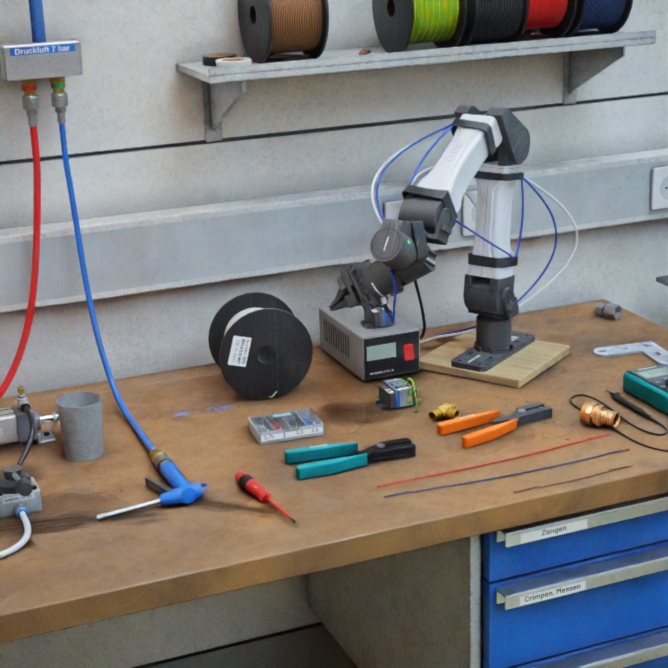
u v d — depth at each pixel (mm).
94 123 2316
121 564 1776
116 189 2363
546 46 2389
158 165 2380
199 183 2417
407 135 2545
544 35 2508
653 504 2025
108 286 2351
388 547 1853
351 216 2489
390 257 2089
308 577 2700
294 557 1801
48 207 2327
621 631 2112
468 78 2560
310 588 2698
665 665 2168
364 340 2345
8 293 2288
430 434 2151
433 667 2178
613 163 2673
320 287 2566
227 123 2406
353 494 1953
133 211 2386
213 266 2414
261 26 2257
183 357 2500
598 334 2583
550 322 2660
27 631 1684
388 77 2498
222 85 2302
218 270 2420
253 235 2426
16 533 1870
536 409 2194
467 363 2377
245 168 2442
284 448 2118
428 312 2670
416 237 2120
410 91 2523
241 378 2292
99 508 1936
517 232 2633
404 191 2182
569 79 2638
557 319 2676
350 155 2513
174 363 2496
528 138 2336
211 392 2359
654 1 2667
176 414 2267
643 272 2840
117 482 2018
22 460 2043
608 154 2726
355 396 2318
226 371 2282
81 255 2269
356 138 2508
